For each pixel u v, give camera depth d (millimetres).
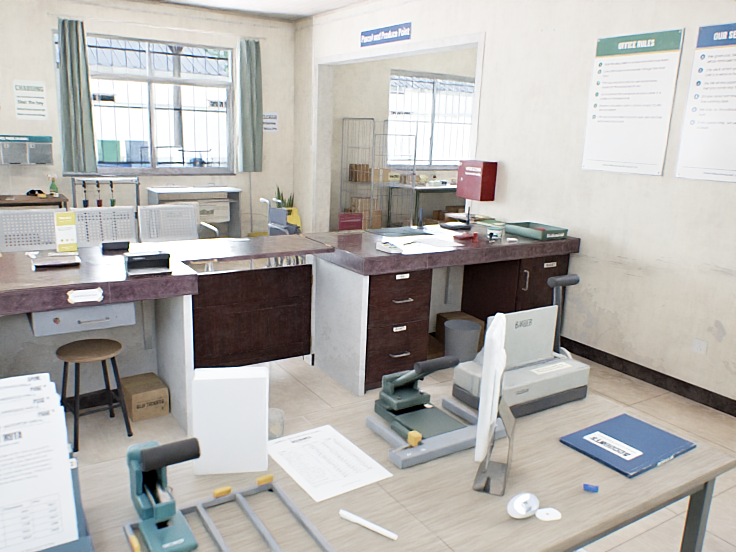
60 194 6749
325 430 1678
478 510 1354
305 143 7874
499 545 1241
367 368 3698
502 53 4908
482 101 5146
